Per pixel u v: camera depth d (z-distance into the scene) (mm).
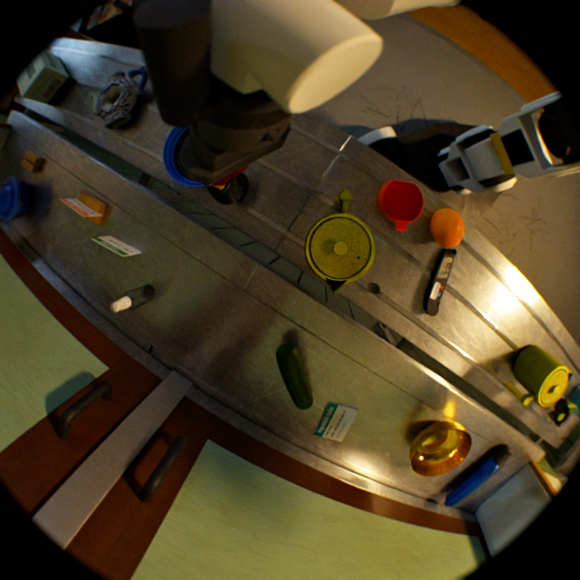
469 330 642
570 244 1216
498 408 1052
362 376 584
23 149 575
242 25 96
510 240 1289
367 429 609
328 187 620
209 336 606
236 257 566
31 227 618
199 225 563
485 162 651
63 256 618
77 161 564
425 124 1235
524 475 561
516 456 586
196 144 255
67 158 565
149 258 588
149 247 583
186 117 156
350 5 136
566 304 1292
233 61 120
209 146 242
